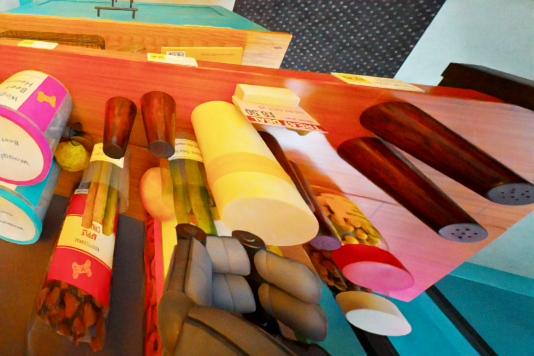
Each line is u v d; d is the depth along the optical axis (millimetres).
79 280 291
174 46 614
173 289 64
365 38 940
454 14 836
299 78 267
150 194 331
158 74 317
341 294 290
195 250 79
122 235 490
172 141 250
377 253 244
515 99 215
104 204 291
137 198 434
